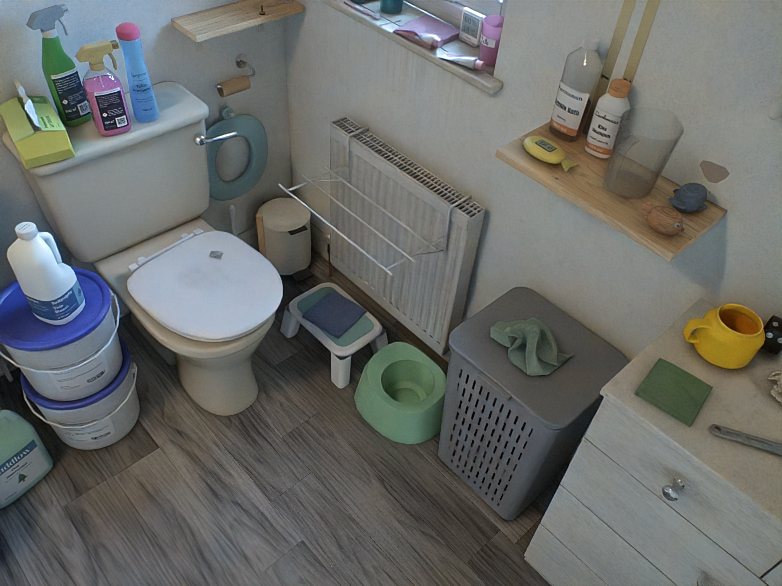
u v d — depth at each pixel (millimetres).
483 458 1883
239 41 2112
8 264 2001
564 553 1665
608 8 1338
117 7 1792
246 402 2174
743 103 1230
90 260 1964
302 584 1805
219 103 2194
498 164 1760
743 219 1332
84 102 1780
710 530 1245
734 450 1194
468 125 1776
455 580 1841
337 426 2160
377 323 2287
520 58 1552
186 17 1922
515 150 1447
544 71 1519
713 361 1315
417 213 1969
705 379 1304
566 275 1763
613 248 1606
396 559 1870
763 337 1288
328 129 2283
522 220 1790
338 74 2098
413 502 1993
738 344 1270
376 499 1992
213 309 1835
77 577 1780
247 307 1850
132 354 2307
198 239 2033
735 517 1184
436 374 2181
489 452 1833
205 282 1905
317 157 2420
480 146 1779
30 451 1866
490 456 1840
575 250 1699
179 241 2033
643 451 1280
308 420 2169
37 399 1846
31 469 1902
